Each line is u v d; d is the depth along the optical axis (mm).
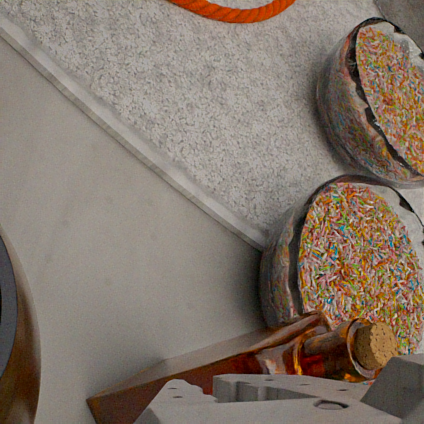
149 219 289
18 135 251
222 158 325
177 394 130
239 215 324
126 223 280
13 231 241
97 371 253
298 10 407
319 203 309
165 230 294
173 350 282
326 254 305
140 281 278
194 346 290
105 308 263
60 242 255
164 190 299
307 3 417
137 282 277
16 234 242
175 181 300
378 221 334
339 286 309
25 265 241
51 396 237
